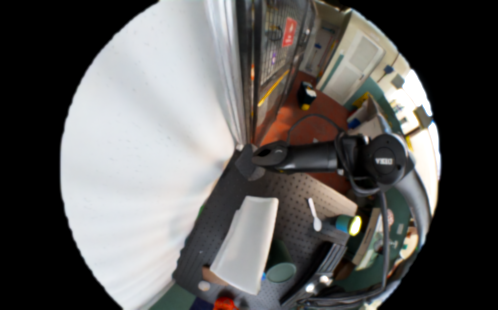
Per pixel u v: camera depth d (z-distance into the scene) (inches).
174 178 5.48
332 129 54.85
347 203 11.53
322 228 10.91
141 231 3.26
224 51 2.49
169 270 7.23
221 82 4.95
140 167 2.85
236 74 4.15
